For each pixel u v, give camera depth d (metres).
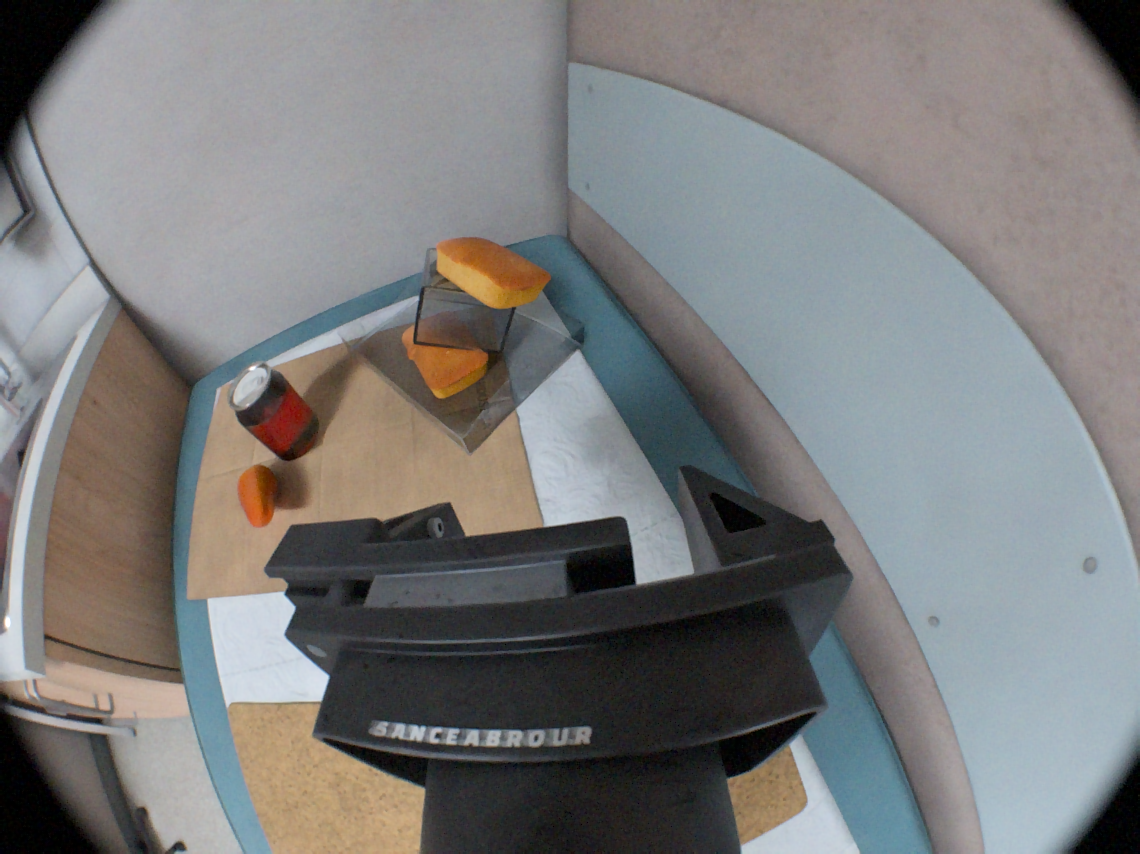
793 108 0.173
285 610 0.264
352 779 0.191
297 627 0.055
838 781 0.192
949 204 0.117
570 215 0.582
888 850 0.130
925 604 0.194
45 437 0.119
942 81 0.077
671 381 0.404
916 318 0.160
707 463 0.354
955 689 0.159
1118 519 0.050
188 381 0.442
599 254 0.546
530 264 0.331
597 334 0.435
